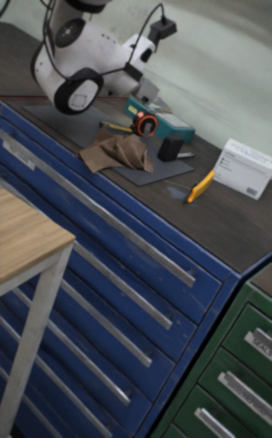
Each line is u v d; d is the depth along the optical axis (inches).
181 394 35.02
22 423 50.71
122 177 35.92
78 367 42.22
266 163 41.62
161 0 52.98
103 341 39.25
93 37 32.50
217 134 52.35
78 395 43.17
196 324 32.89
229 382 30.53
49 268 30.77
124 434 40.27
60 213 39.11
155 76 55.75
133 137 38.87
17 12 68.11
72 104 34.79
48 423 45.44
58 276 31.34
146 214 33.23
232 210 38.17
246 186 42.05
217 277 30.68
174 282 33.02
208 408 33.67
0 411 39.20
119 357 38.44
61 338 40.91
